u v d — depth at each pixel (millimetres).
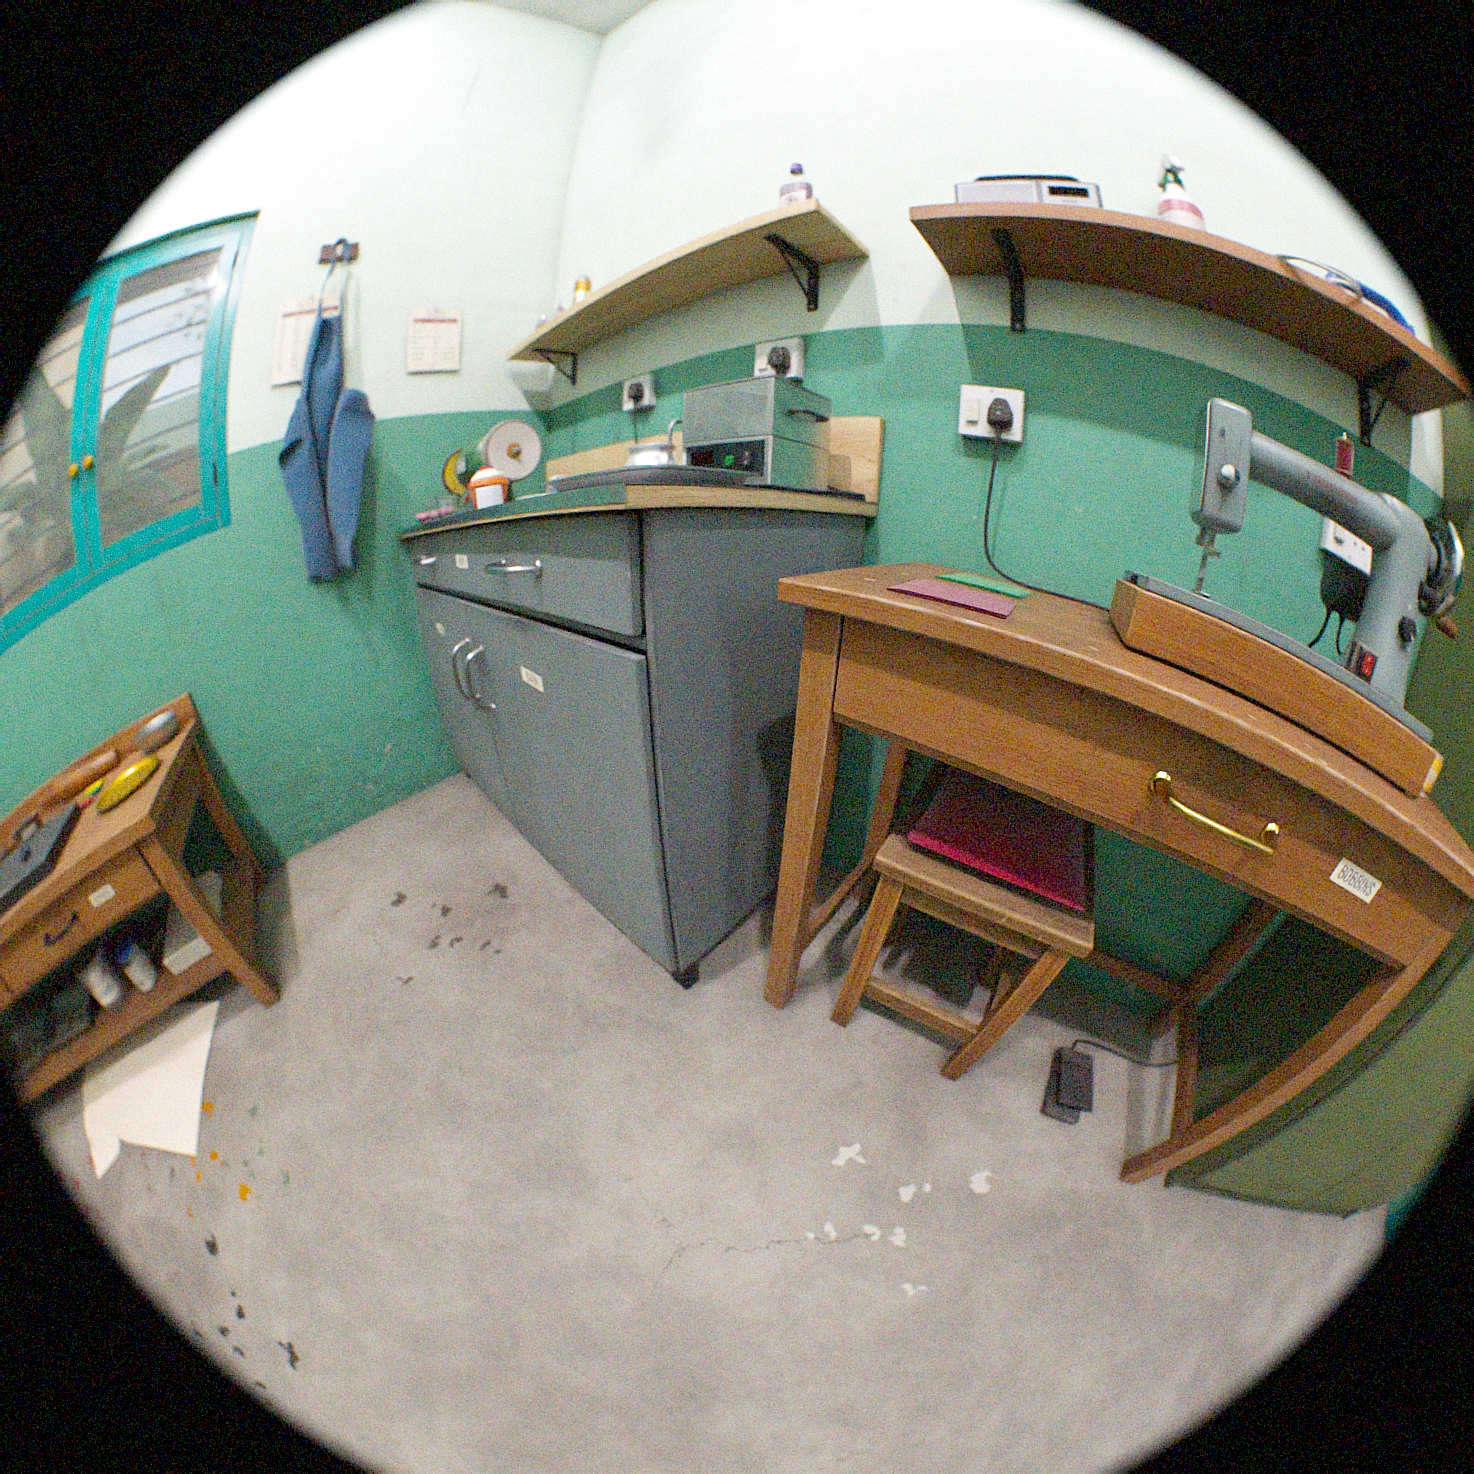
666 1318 289
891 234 436
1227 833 206
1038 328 405
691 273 588
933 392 567
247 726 761
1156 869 599
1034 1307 229
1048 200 213
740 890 828
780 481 593
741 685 610
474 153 380
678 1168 515
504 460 783
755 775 723
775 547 562
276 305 328
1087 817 334
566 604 517
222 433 422
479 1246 329
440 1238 317
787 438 568
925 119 224
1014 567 618
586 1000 778
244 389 403
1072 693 303
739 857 778
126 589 325
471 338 845
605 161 567
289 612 790
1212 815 242
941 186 324
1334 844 152
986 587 486
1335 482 119
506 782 971
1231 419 182
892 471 678
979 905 470
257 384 427
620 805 612
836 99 251
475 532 637
